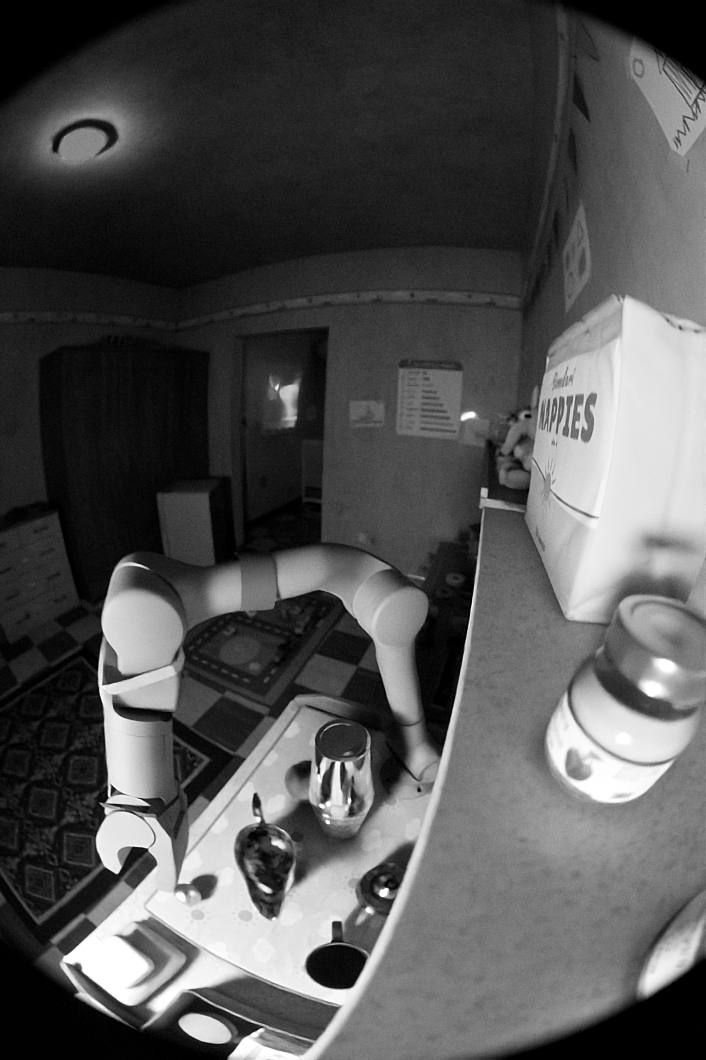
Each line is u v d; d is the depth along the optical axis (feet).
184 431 9.897
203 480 9.534
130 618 0.639
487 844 0.246
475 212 5.031
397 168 3.858
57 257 4.633
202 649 6.784
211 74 1.186
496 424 5.296
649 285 0.861
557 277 2.674
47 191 2.100
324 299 8.490
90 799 2.837
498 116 2.069
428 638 3.620
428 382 8.303
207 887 0.912
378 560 1.109
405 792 1.625
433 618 4.133
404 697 1.306
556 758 0.315
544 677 0.507
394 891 0.943
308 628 7.954
